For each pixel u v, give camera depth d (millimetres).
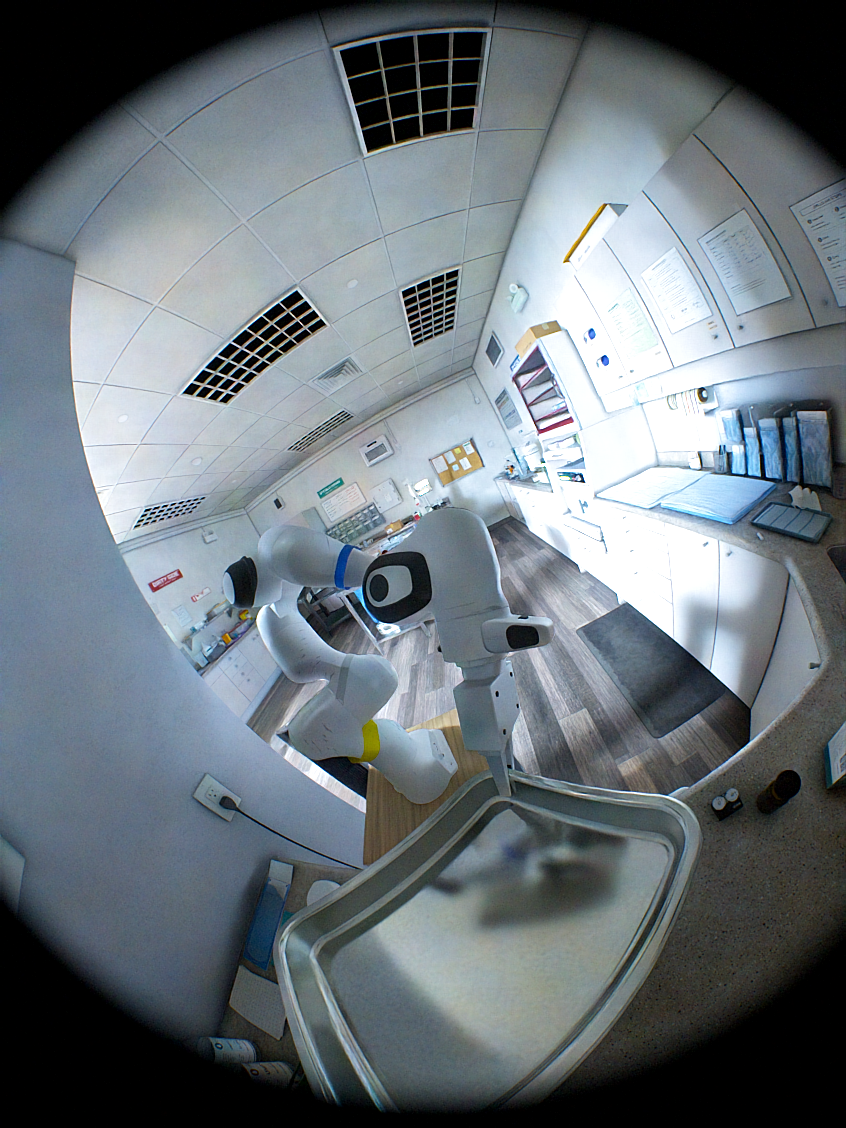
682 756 713
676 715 881
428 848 192
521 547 3728
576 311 1016
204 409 1597
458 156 443
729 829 123
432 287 1648
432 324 2314
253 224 489
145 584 2386
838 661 138
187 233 320
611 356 1019
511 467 3773
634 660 1305
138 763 235
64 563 231
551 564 2879
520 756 1177
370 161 392
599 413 1362
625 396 1123
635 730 965
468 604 264
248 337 1233
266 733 2290
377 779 592
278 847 376
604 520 1527
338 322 1636
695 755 675
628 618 1609
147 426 1215
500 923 91
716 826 141
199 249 438
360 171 436
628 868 94
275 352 1564
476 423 4563
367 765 847
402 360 2901
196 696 452
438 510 298
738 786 163
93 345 393
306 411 2907
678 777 649
